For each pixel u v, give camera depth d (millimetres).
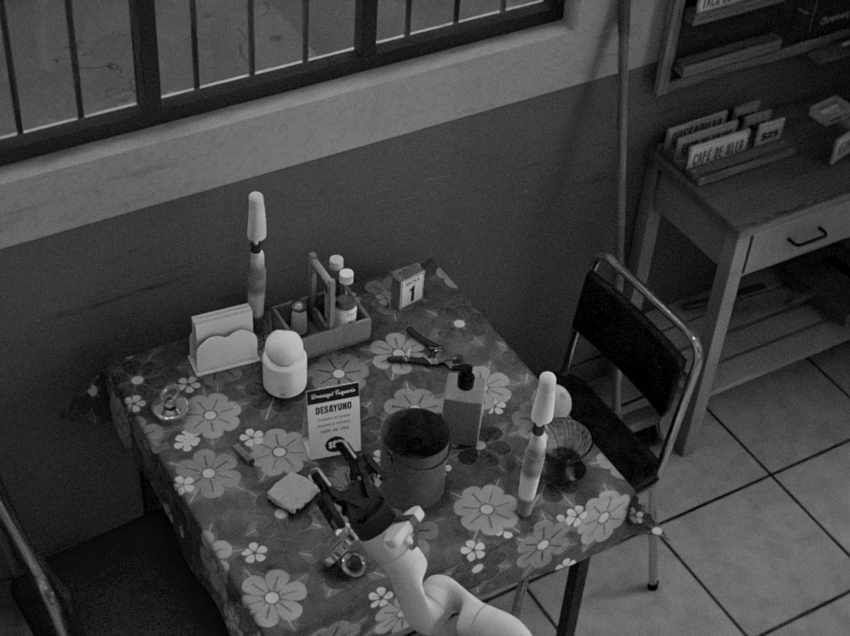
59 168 2883
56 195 2917
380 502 2475
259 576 2742
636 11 3437
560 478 2937
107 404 3212
